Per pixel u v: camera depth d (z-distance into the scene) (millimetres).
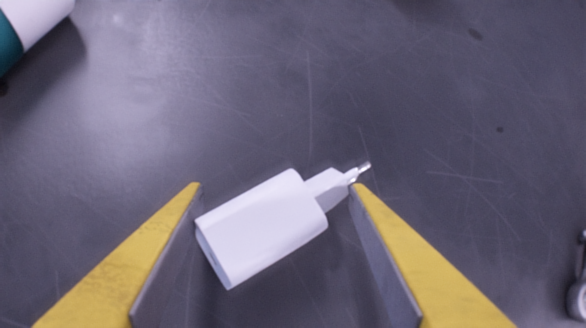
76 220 168
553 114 262
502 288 199
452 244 202
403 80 237
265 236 140
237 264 135
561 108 267
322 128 212
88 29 206
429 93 237
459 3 282
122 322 73
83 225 168
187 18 222
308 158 204
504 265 204
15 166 170
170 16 220
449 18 271
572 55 303
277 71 220
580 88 286
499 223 214
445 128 230
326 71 227
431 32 260
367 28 247
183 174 187
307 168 202
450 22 270
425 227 203
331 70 228
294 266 182
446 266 95
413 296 85
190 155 192
